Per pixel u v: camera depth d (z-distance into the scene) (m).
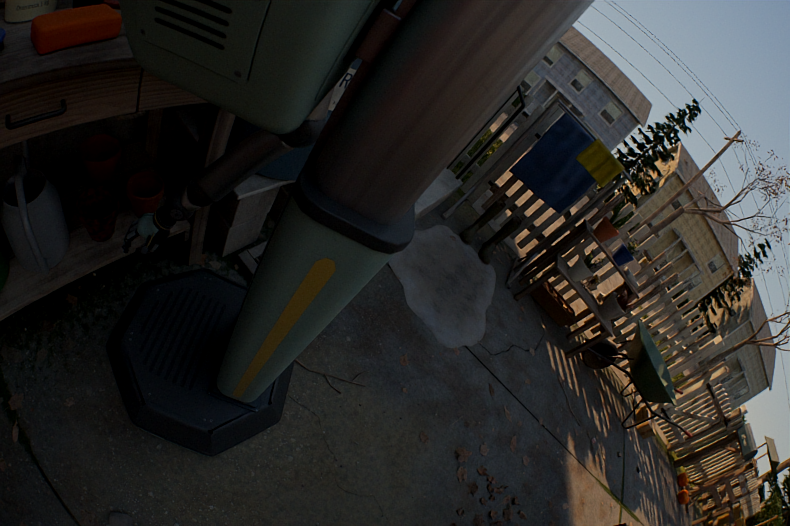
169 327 0.664
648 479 1.858
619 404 2.333
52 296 0.630
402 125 0.206
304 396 1.012
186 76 0.163
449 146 0.217
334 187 0.245
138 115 0.462
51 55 0.230
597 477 1.531
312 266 0.289
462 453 1.175
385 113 0.201
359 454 0.974
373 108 0.201
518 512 1.100
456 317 1.756
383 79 0.190
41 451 0.365
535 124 1.999
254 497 0.696
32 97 0.232
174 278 0.751
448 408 1.320
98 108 0.369
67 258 0.566
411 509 0.914
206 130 0.680
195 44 0.139
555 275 2.057
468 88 0.184
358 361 1.232
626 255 1.967
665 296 2.170
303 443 0.899
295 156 0.932
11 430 0.319
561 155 2.110
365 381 1.189
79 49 0.273
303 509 0.746
